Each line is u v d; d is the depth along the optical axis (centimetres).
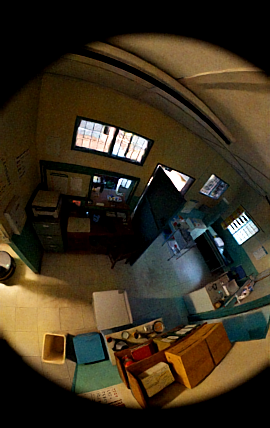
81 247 221.7
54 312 135.3
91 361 83.0
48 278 166.0
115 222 236.9
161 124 145.1
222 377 31.9
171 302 242.6
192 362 44.3
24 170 96.4
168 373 42.4
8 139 53.7
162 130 153.0
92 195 220.2
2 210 67.5
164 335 92.1
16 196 85.4
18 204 87.1
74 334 127.2
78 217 202.8
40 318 116.5
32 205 120.8
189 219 365.5
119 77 53.0
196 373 38.9
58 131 109.1
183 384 36.0
